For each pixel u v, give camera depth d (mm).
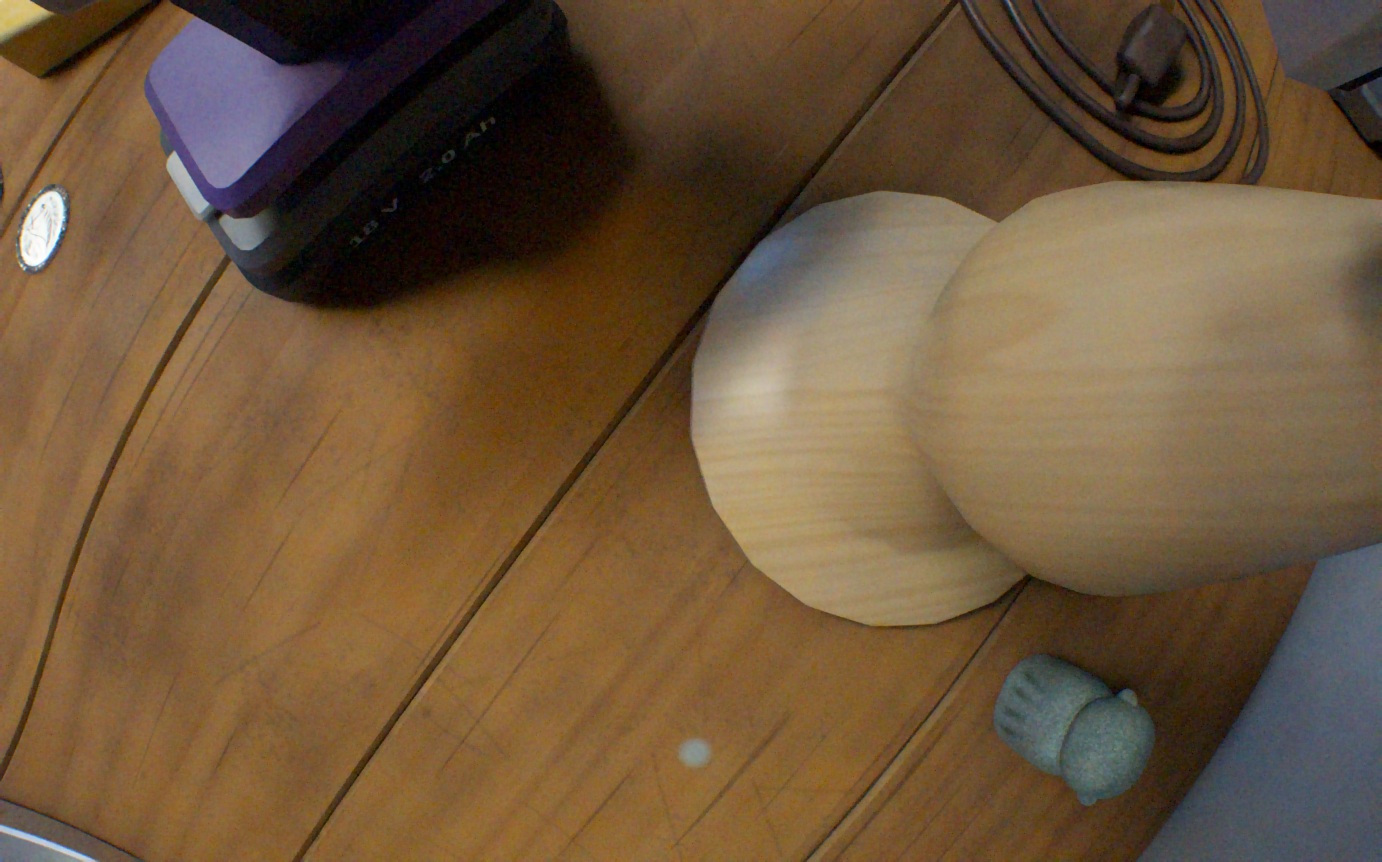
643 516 240
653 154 240
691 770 240
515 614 236
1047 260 102
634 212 240
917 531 212
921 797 247
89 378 222
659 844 239
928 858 247
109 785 220
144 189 224
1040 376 99
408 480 234
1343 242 55
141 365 225
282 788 229
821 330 215
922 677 247
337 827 230
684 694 240
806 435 214
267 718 229
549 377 237
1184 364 76
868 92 246
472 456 235
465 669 235
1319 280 57
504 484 236
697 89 241
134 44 222
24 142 216
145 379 225
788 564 227
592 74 238
